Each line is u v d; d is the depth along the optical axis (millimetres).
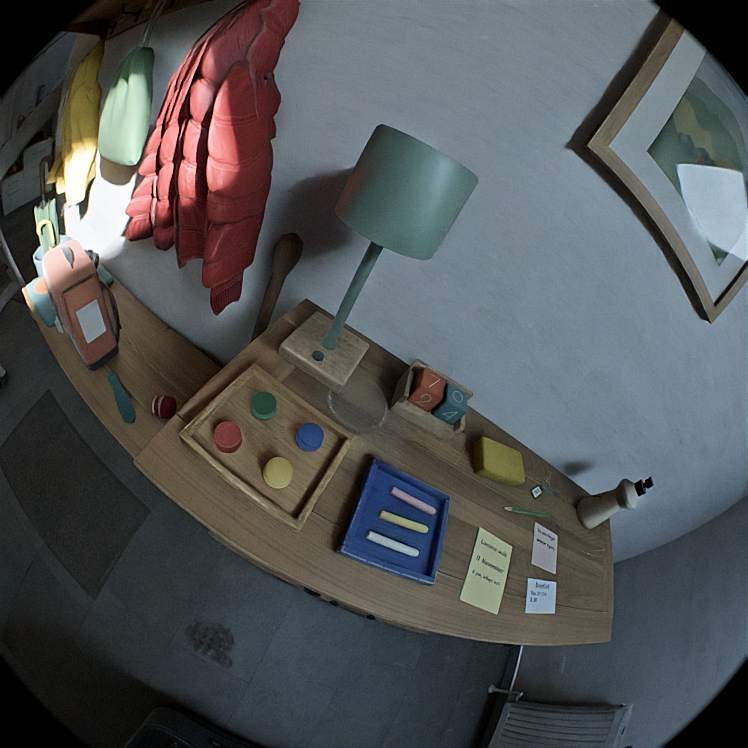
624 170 169
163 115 191
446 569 270
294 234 380
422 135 256
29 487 401
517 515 365
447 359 456
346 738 407
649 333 280
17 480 368
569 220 255
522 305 351
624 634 440
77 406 702
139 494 702
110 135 239
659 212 172
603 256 259
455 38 148
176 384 593
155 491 743
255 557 202
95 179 423
